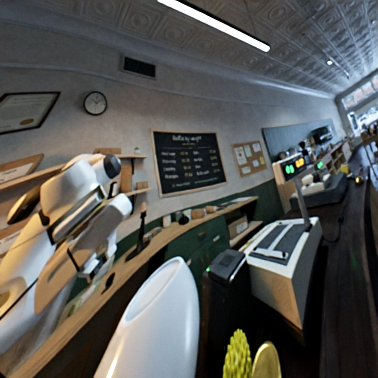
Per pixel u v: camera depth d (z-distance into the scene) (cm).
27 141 120.8
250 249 62.6
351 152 687.2
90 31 187.3
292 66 478.5
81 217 40.6
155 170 179.9
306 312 45.2
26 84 132.6
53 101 135.8
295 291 45.0
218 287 50.3
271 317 47.6
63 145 129.1
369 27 434.0
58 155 125.5
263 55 388.2
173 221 158.4
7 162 114.0
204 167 237.0
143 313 37.2
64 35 165.7
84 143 138.1
